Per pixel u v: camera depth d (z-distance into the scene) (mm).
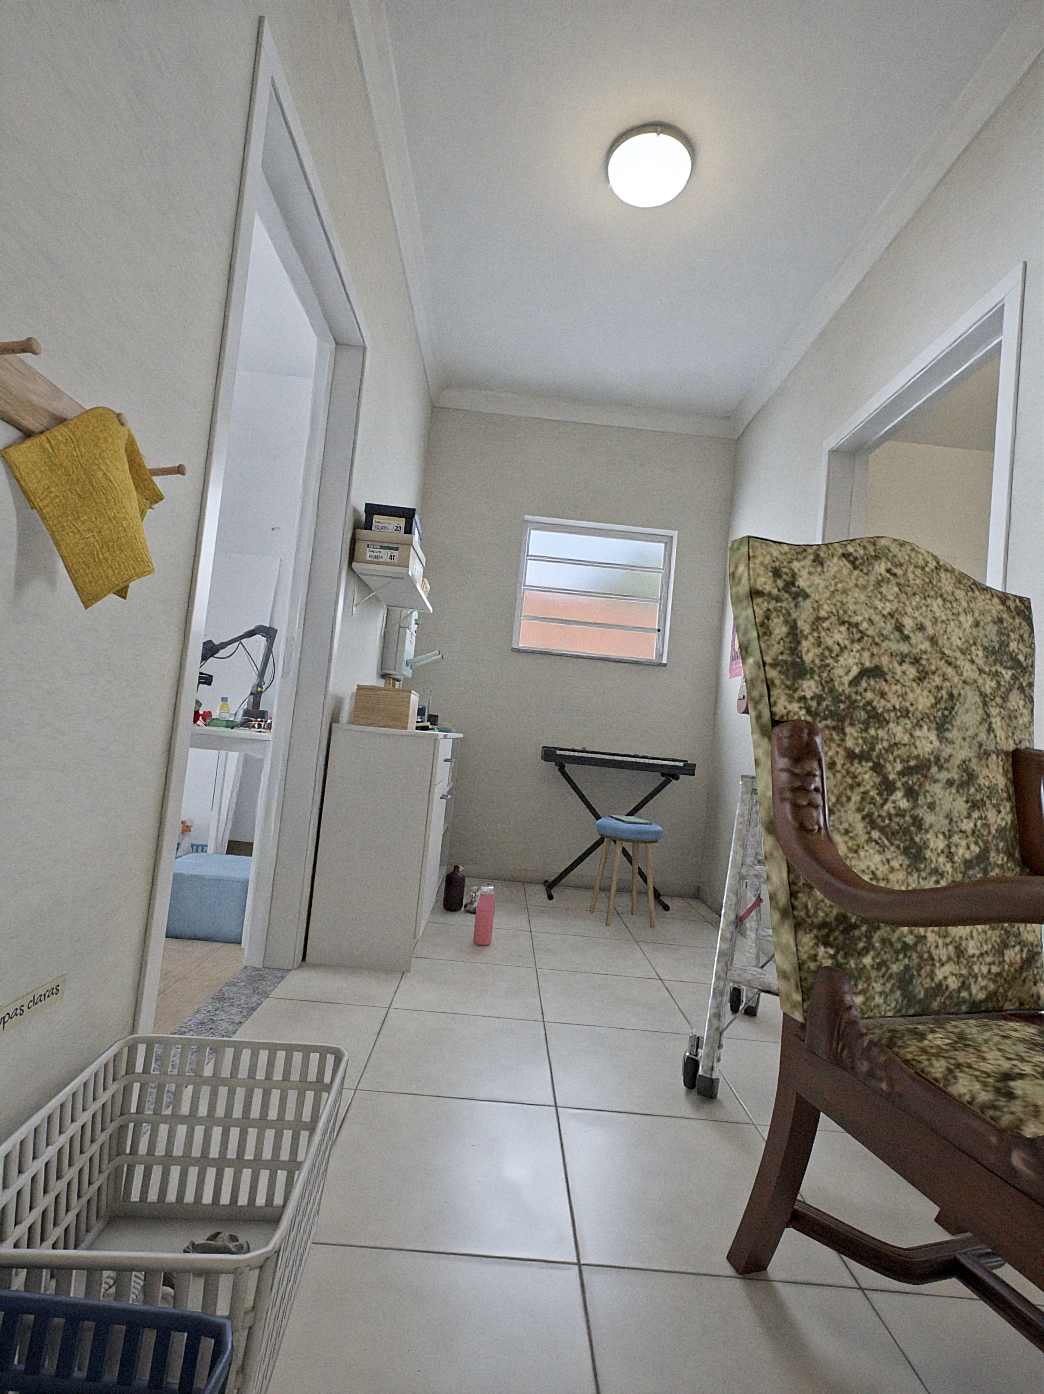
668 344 3278
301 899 2200
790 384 3237
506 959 2482
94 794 1013
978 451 4035
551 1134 1413
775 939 1069
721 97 2035
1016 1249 678
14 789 846
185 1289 676
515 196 2476
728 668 3723
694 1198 1257
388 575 2414
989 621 1282
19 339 783
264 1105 1116
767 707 1092
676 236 2592
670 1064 1781
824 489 2727
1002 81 1860
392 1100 1482
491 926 2631
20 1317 619
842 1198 1302
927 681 1186
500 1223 1144
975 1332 1023
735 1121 1535
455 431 3951
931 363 2097
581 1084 1631
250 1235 1062
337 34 1751
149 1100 1398
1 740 816
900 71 1915
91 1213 1015
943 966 1098
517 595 4016
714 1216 1214
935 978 1091
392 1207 1157
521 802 3842
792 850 1015
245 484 3898
